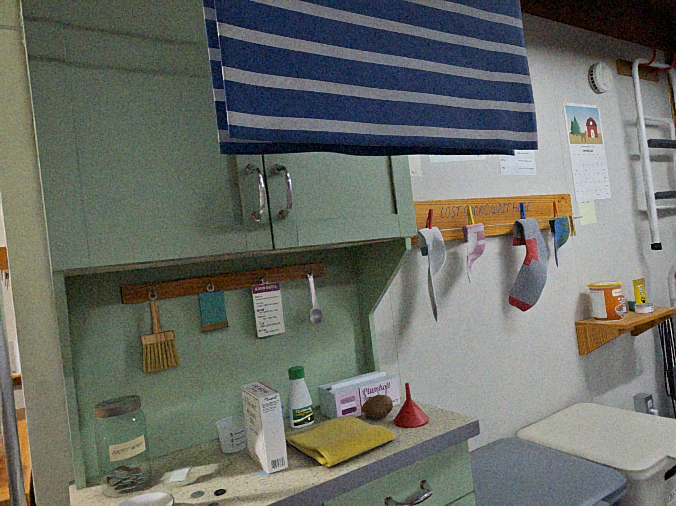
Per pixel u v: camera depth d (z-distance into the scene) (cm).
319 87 52.7
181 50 88.1
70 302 99.0
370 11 57.6
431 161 157.9
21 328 95.5
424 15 62.4
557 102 198.3
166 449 106.9
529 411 175.3
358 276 135.4
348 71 55.2
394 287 146.2
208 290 110.2
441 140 62.0
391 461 92.1
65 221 75.6
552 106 196.2
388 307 144.4
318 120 52.3
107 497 88.4
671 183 246.8
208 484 88.8
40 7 75.8
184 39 88.5
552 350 185.0
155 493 82.5
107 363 101.8
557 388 185.0
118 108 81.6
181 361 109.9
